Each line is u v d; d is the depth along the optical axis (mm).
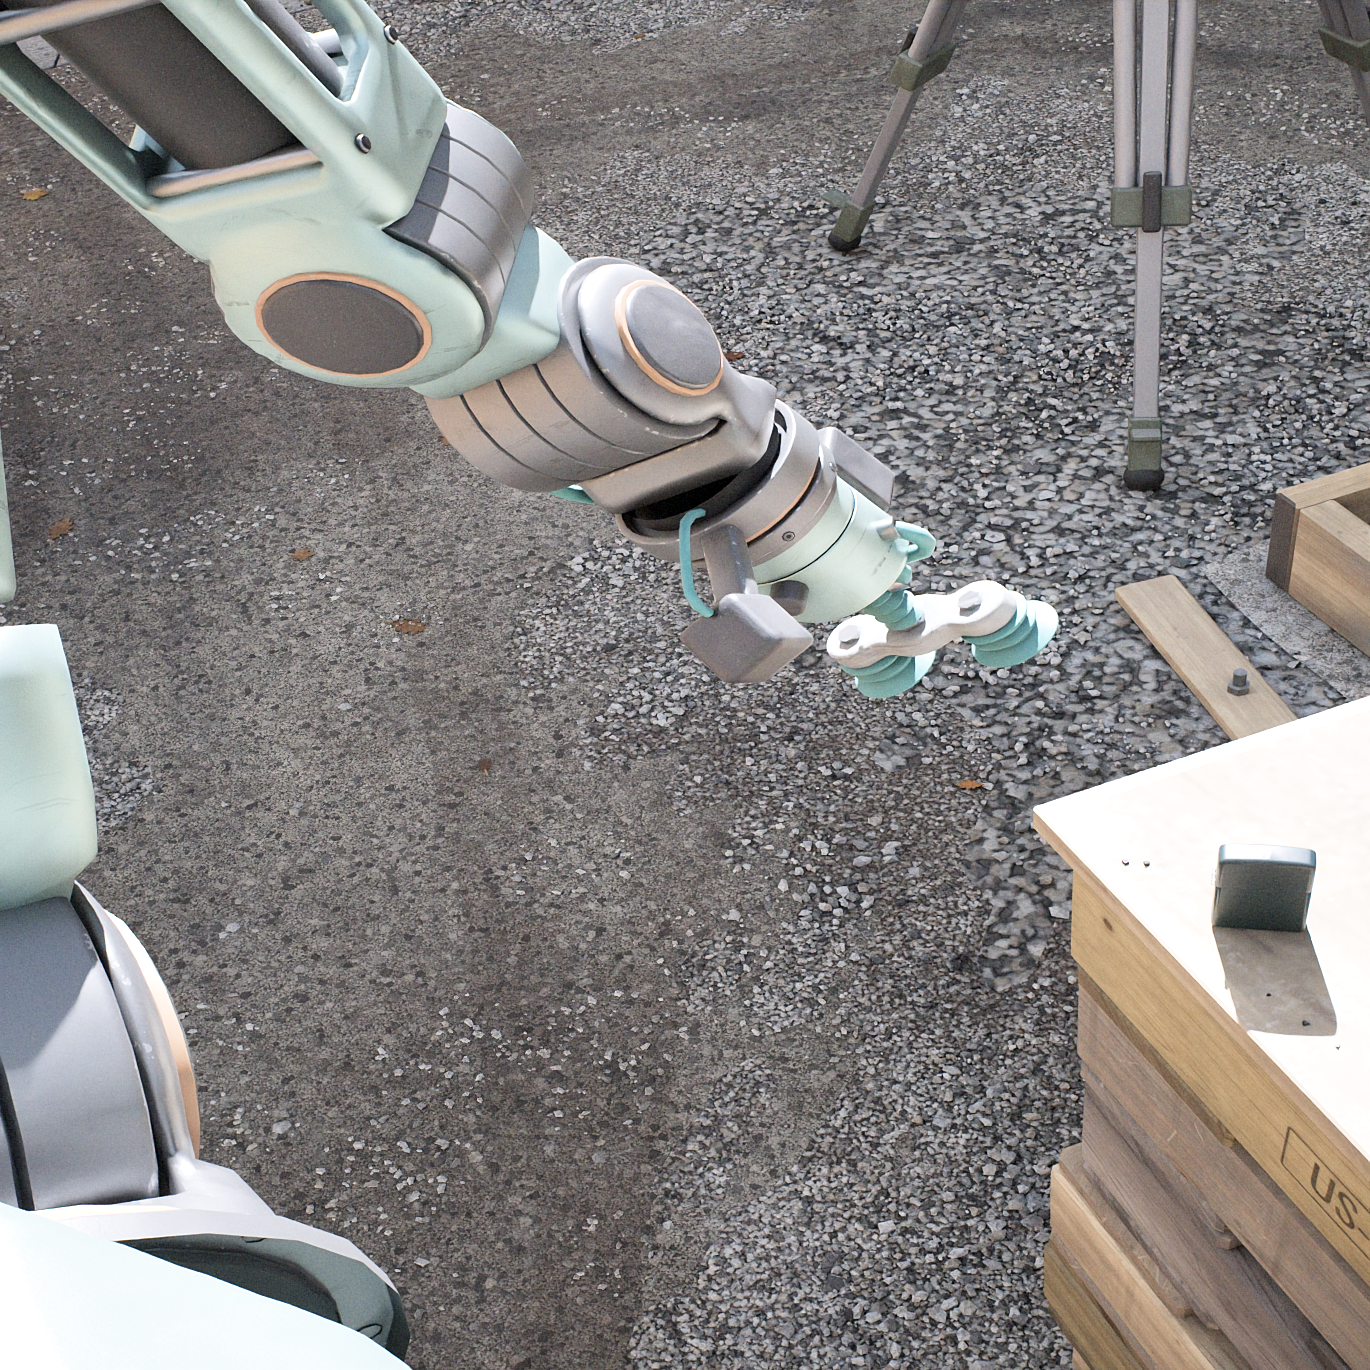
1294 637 2054
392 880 1922
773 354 2583
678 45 3373
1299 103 2969
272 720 2125
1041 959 1767
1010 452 2366
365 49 505
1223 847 831
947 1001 1739
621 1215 1604
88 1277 230
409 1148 1678
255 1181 1667
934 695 2049
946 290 2668
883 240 2792
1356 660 2016
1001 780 1944
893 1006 1741
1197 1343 1119
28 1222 235
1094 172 2878
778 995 1765
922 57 2423
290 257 519
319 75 500
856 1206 1589
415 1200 1636
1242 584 2128
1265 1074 848
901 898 1837
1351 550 1953
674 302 588
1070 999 1729
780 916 1833
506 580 2271
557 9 3560
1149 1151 1061
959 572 2201
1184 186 2102
